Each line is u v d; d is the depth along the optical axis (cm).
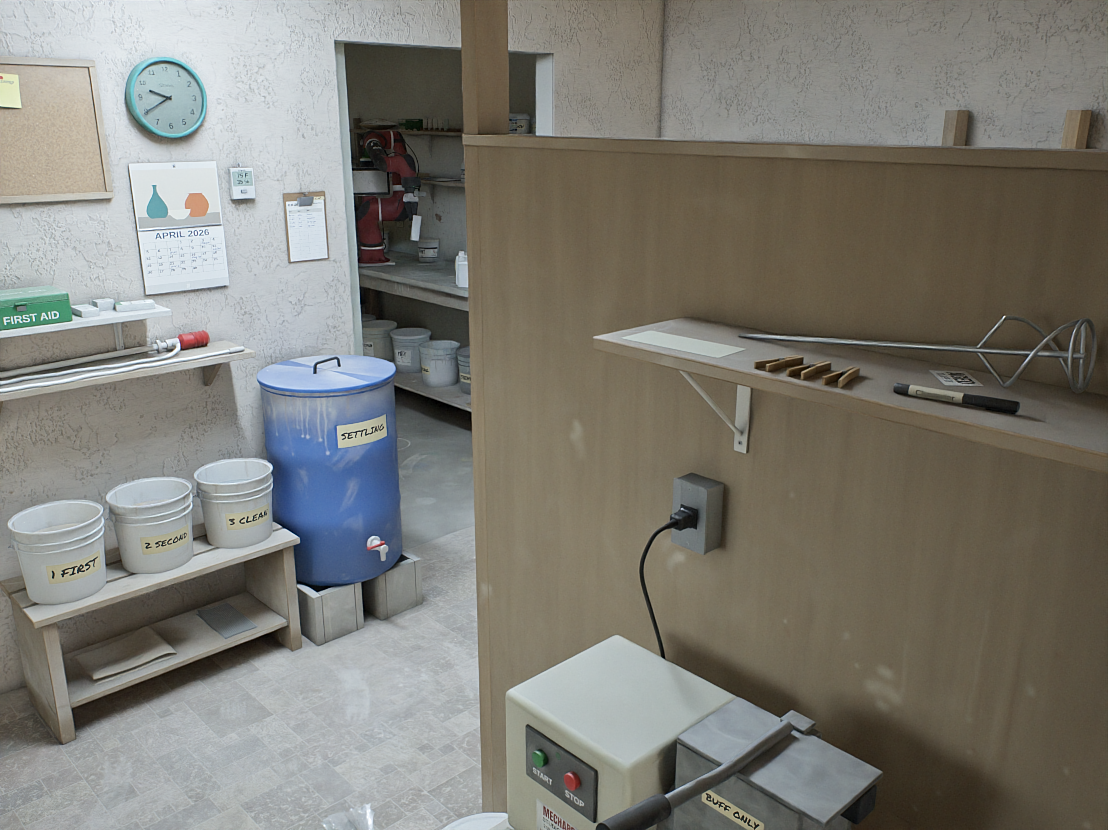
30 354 294.0
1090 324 109.0
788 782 123.4
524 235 179.5
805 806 119.1
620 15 430.5
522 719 148.0
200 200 318.2
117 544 325.5
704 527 155.7
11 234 283.5
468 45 180.0
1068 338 113.7
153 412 324.0
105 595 285.7
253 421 350.0
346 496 329.8
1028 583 123.3
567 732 140.8
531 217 177.1
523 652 207.5
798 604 150.7
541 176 172.9
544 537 193.9
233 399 342.7
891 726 142.9
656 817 112.2
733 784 126.2
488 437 200.7
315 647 337.2
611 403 171.9
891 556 136.9
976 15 349.8
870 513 138.0
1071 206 110.6
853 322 133.6
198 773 273.3
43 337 295.5
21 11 273.2
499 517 203.7
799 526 147.5
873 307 131.0
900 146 124.8
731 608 161.1
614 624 183.8
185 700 307.0
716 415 154.9
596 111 433.2
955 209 120.2
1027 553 122.6
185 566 303.9
